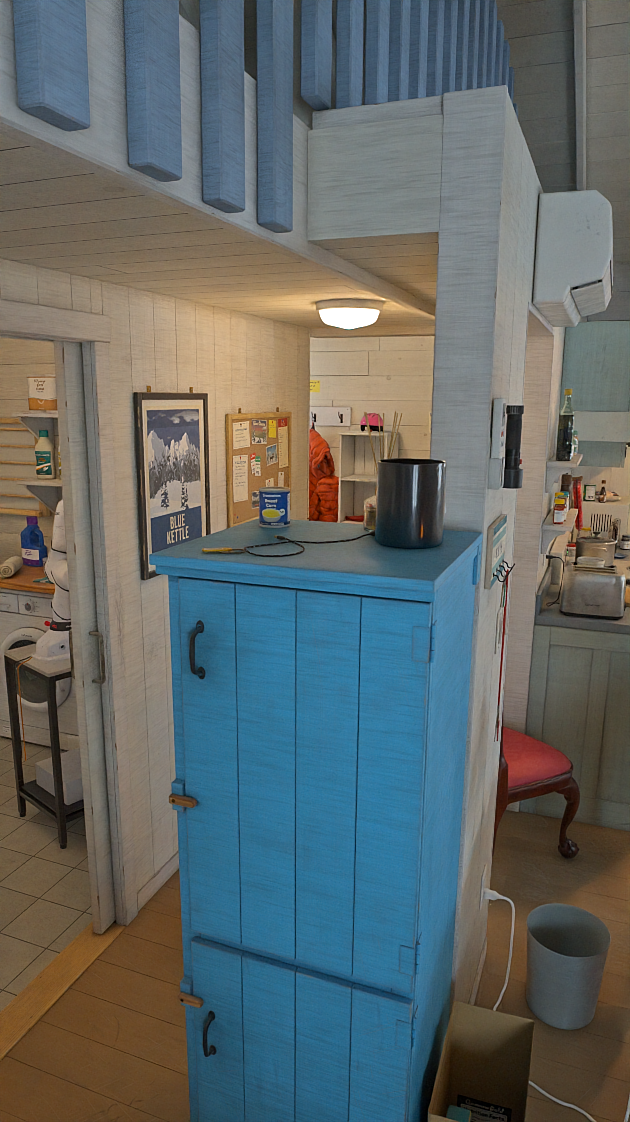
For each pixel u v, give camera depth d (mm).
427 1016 1569
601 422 3518
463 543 1487
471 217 1512
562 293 2105
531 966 2245
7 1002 2290
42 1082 2022
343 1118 1507
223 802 1451
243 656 1368
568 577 3178
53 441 4327
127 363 2391
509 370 1823
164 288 2386
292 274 2102
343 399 6399
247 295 2544
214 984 1557
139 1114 1935
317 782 1365
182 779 1499
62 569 3005
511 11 3742
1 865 2971
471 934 2135
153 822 2781
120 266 1981
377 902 1371
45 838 3160
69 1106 1953
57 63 842
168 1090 2006
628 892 2840
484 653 1841
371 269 2009
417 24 2188
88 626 2376
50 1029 2198
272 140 1370
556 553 3714
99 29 958
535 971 2226
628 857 3060
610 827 3272
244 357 3134
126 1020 2236
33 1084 2015
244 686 1380
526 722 3314
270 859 1439
